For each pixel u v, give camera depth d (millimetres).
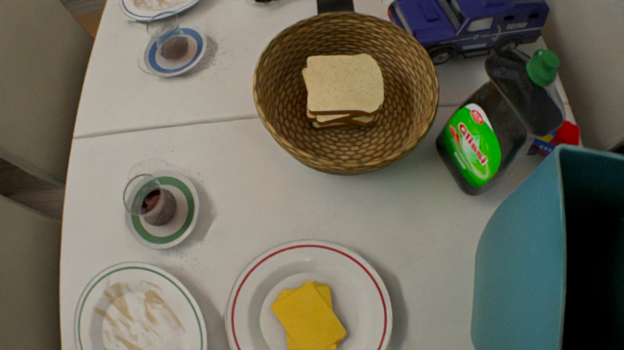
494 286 378
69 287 512
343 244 532
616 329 338
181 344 482
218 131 592
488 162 457
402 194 554
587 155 274
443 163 568
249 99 610
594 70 776
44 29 790
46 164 803
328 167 485
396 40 567
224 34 656
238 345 469
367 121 555
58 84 858
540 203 290
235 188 561
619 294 350
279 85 601
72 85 924
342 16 565
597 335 369
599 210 382
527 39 590
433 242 530
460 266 517
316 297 493
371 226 540
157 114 605
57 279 778
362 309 492
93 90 627
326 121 544
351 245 531
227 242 535
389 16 611
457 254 523
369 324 480
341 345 482
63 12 872
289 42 571
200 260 527
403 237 533
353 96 540
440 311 497
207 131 593
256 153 579
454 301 501
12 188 1377
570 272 453
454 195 552
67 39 897
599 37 734
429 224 538
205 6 682
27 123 737
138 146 587
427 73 538
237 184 563
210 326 496
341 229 539
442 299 503
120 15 688
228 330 474
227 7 679
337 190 558
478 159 477
